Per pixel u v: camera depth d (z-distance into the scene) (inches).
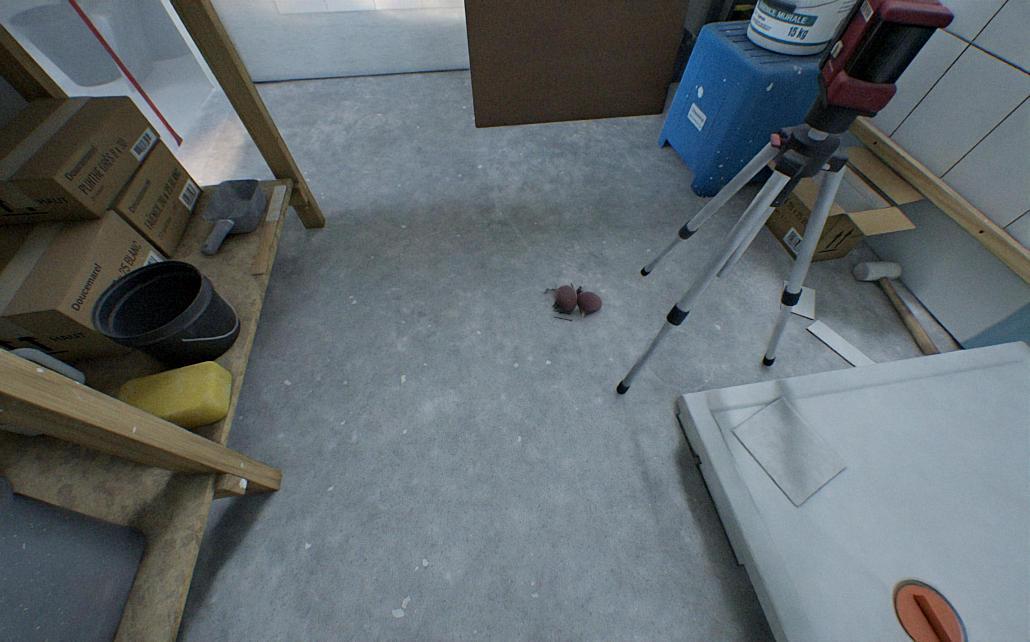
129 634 21.39
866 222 41.05
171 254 36.96
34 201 29.01
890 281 47.20
